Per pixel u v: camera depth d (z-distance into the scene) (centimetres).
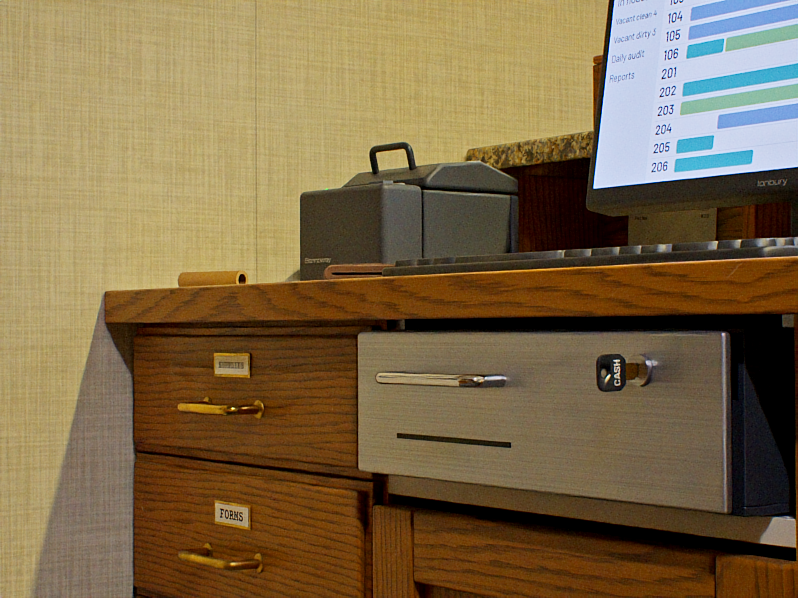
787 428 106.6
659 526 114.4
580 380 114.5
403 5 198.6
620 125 162.0
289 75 189.4
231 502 158.3
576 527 152.7
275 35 188.5
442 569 131.1
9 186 170.2
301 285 143.7
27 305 171.1
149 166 179.2
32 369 171.3
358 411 136.8
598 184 163.2
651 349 108.9
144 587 173.3
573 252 130.9
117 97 177.2
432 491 135.8
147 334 174.9
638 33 162.0
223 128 184.5
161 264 179.8
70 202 174.0
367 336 135.8
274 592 152.0
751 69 148.9
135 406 175.2
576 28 214.0
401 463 131.8
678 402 106.9
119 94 177.4
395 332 133.0
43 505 171.7
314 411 146.7
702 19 155.1
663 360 108.0
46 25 172.8
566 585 119.1
